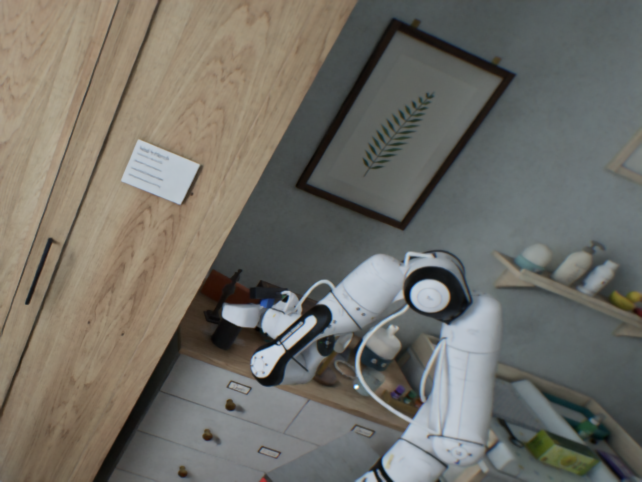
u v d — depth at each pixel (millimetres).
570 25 1603
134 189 1295
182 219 1325
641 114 1712
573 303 2048
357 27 1637
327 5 1078
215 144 1232
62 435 1702
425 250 1976
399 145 1788
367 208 1896
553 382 2230
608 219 1883
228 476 1903
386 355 1918
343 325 1257
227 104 1188
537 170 1814
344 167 1833
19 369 1582
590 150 1774
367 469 1528
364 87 1707
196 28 1118
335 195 1879
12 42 1151
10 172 1291
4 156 1273
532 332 2120
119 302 1451
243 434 1802
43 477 1801
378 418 1719
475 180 1842
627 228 1895
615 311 1862
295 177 1871
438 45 1630
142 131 1227
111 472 1938
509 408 1963
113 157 1260
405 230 1943
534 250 1851
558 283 1825
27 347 1542
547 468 1727
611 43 1620
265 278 2069
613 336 2109
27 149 1262
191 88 1176
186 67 1156
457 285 1091
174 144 1237
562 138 1760
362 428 1757
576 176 1817
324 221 1943
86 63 1155
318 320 1263
